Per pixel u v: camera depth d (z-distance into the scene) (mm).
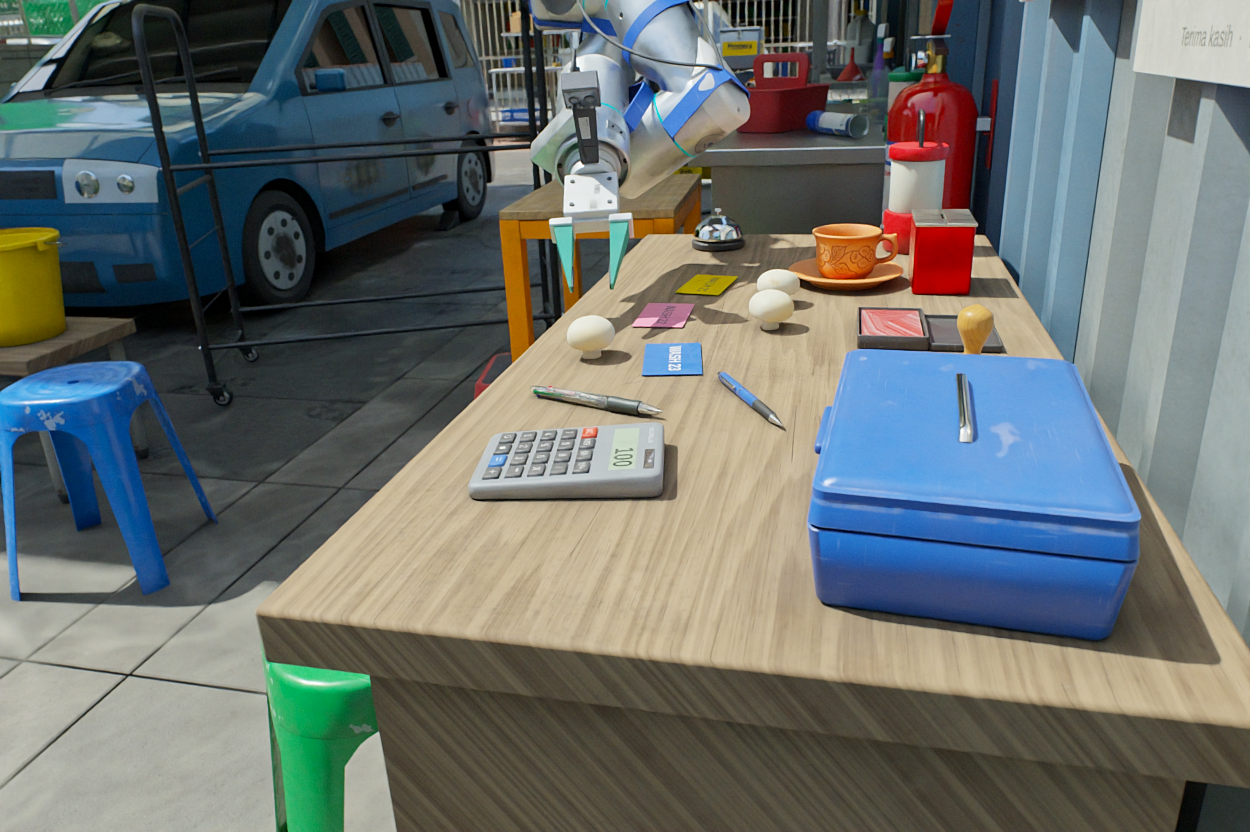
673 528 621
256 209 4019
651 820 576
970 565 486
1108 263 819
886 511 490
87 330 2518
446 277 4762
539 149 1137
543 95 2947
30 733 1611
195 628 1889
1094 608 476
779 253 1400
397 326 3938
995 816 514
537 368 945
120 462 1966
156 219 3550
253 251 4005
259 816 1410
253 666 1762
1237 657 470
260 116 3995
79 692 1711
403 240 5772
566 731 566
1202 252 621
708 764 549
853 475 501
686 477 693
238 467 2634
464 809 612
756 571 566
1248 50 526
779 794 544
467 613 537
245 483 2532
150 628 1897
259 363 3538
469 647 521
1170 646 480
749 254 1403
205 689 1703
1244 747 431
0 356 2322
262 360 3572
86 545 2241
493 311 4096
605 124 1131
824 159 2105
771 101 2422
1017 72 1438
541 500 668
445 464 734
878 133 2336
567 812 590
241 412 3049
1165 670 463
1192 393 649
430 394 3130
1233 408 601
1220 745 433
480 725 581
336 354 3603
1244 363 588
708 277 1268
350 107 4700
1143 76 758
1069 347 1020
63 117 3896
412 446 2720
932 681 463
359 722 1006
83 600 2009
